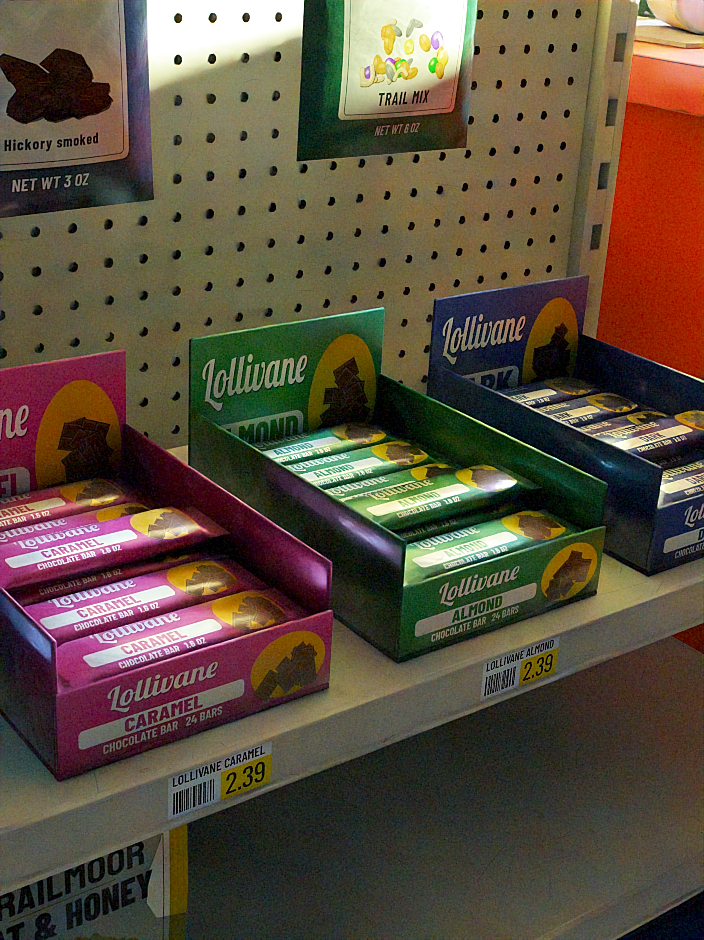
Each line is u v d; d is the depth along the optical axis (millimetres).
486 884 865
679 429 891
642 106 1192
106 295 913
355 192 1006
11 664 628
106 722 613
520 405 884
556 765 986
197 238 940
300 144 769
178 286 944
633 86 1170
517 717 1041
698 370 1198
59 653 631
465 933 823
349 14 745
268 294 991
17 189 669
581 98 1109
